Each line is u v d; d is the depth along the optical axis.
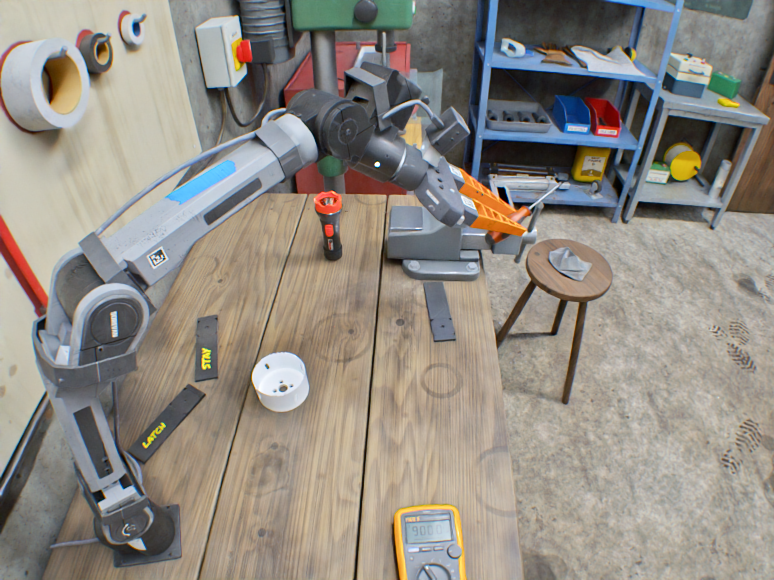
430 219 0.925
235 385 0.747
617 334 1.991
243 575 0.528
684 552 1.276
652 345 1.939
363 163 0.508
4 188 0.447
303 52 1.985
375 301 0.893
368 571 0.537
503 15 2.238
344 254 0.996
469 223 0.545
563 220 2.634
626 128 2.428
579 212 2.698
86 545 0.535
